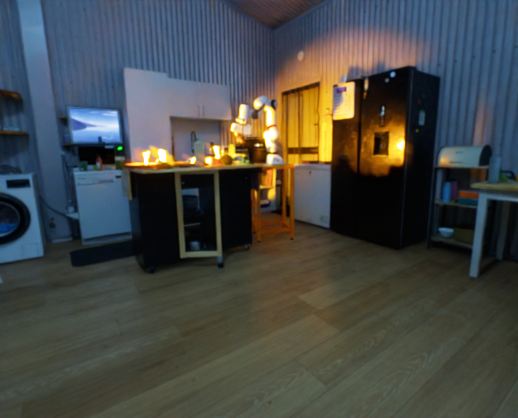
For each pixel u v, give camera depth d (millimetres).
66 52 3320
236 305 1882
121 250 2961
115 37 3588
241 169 2755
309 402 1133
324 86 4148
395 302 1870
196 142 2173
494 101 2547
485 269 2344
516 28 2357
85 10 3373
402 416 1062
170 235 2429
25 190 2676
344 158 3190
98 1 3436
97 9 3437
